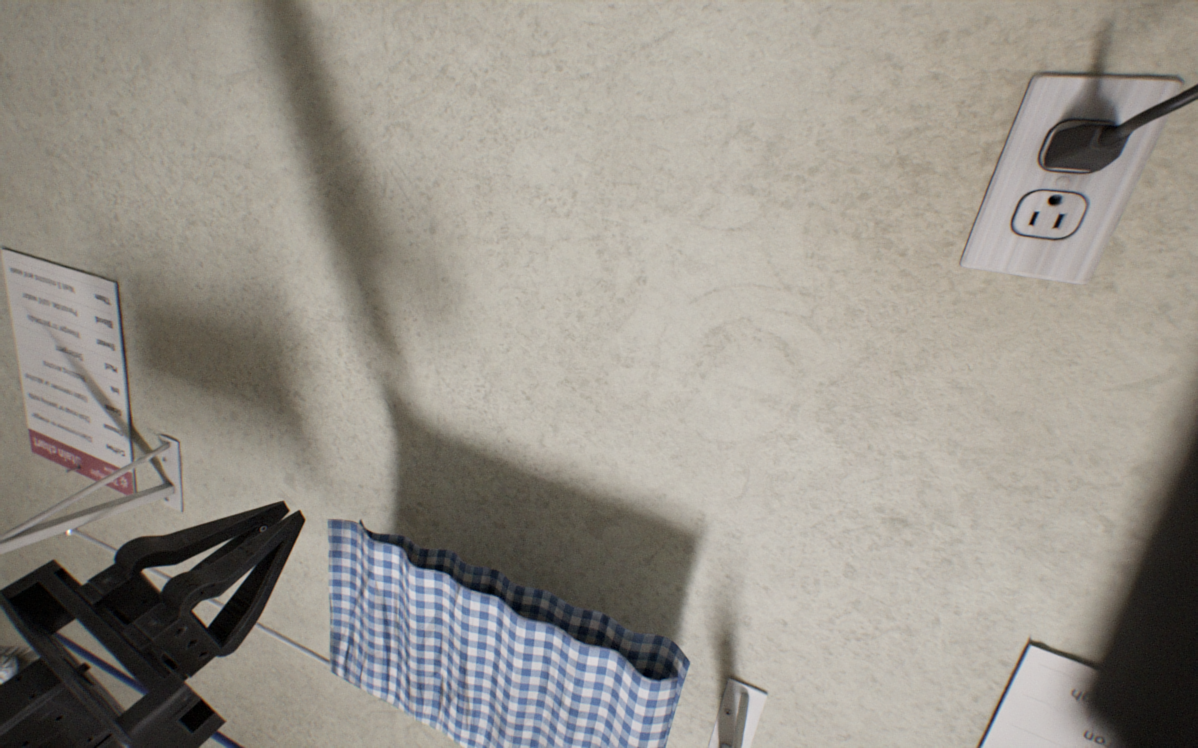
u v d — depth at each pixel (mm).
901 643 406
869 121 344
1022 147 316
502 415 497
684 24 372
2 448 856
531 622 380
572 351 457
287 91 510
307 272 550
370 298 527
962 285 344
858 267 364
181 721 240
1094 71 303
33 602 279
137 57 572
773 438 409
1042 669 371
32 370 768
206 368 641
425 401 528
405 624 437
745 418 414
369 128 485
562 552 505
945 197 338
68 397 751
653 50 383
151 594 287
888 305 362
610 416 456
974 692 395
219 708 788
